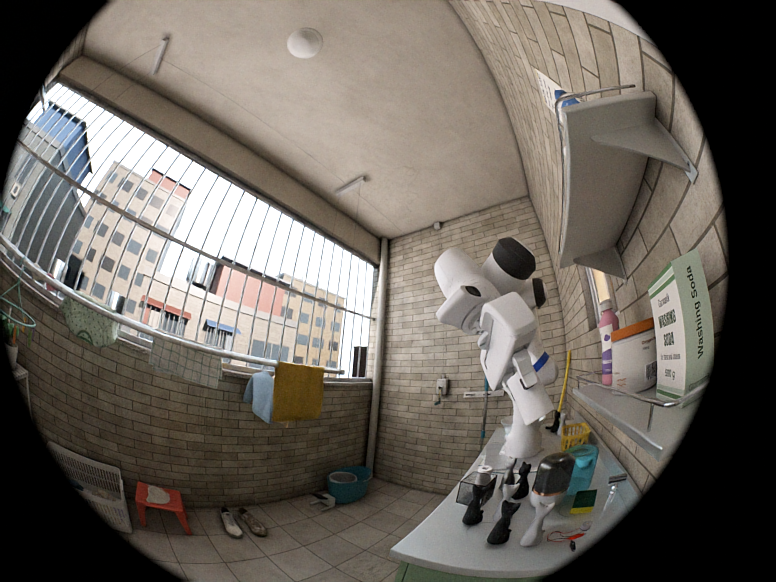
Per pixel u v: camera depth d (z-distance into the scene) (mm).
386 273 2563
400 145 1549
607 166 176
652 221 153
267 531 567
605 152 160
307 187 2044
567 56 184
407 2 586
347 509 996
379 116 1336
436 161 1643
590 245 360
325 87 1144
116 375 583
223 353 781
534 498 195
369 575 294
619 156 150
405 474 1461
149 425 623
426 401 1725
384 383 2071
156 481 448
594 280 648
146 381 723
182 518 308
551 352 1217
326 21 722
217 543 295
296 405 955
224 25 619
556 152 596
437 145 1500
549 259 1475
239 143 1530
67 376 298
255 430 1127
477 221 2085
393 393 1961
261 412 1016
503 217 1900
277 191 1770
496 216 1956
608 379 232
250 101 1195
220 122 1320
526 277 367
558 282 1306
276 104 1245
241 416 1098
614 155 154
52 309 318
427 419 1636
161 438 642
